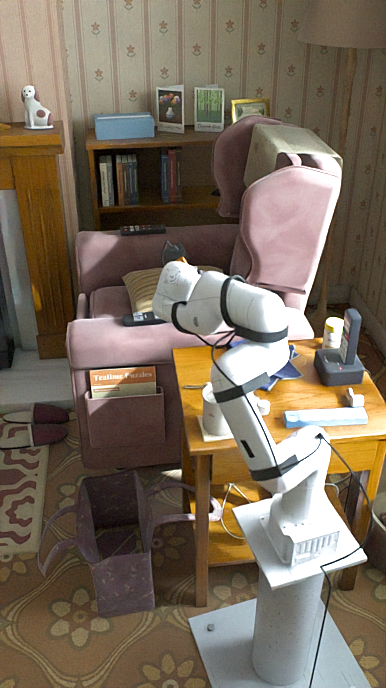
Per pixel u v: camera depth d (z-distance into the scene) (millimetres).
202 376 1626
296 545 1229
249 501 1843
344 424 1461
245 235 1751
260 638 1491
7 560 1883
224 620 1703
